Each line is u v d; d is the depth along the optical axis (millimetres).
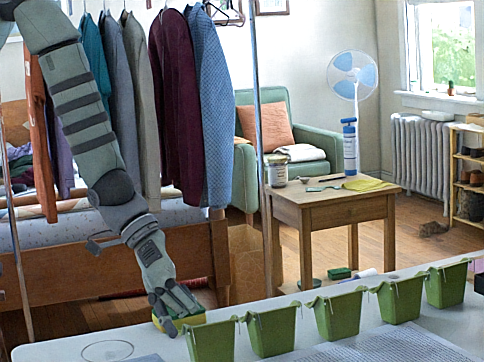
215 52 2396
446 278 1339
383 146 5660
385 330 1280
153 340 1307
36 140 2248
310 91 5381
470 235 4198
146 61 2310
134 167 2347
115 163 1141
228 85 2455
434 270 1337
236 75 5139
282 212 2902
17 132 4560
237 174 4487
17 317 3357
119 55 2275
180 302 1137
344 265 3851
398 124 5045
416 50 5129
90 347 1286
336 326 1243
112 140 1132
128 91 2292
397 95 5357
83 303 3517
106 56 2425
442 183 4656
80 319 3310
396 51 5274
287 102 5165
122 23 2560
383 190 2799
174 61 2450
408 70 5152
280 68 5256
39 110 2221
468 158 4142
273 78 5250
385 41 5396
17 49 4529
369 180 2945
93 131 1110
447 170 4574
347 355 1193
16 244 2466
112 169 1146
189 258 3064
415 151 4911
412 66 5146
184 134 2441
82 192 2831
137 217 1127
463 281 1359
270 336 1200
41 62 1100
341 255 4023
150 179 2384
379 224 4583
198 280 3648
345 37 5410
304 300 1459
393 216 2864
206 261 3097
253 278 3272
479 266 1537
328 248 4167
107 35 2380
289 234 4503
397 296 1280
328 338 1246
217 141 2424
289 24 5219
